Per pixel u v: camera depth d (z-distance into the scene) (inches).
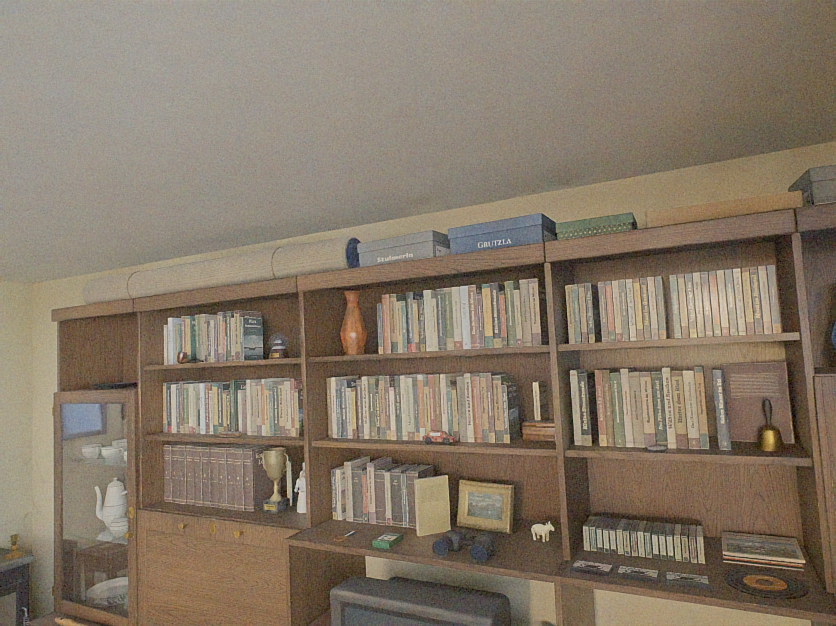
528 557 62.27
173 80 42.19
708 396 66.79
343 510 80.81
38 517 129.54
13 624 112.77
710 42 40.51
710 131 57.76
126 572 113.87
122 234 89.72
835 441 49.83
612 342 60.45
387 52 39.75
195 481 93.00
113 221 81.57
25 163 57.41
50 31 35.39
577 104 49.79
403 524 75.59
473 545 61.59
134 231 88.14
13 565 110.80
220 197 72.37
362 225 91.32
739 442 61.64
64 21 34.45
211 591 83.79
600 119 53.33
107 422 113.19
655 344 58.46
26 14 33.60
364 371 89.42
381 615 64.89
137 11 33.83
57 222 80.63
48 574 126.81
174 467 95.65
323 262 80.95
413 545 68.02
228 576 82.35
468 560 62.25
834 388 50.02
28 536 129.66
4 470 126.32
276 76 42.34
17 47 36.95
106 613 95.00
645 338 62.68
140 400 94.52
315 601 76.64
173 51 38.31
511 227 68.46
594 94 47.97
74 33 35.72
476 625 59.63
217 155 57.77
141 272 101.10
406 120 51.42
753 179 65.97
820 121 56.50
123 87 42.88
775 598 49.55
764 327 57.60
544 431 67.86
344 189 71.53
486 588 78.96
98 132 50.78
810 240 62.78
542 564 60.06
